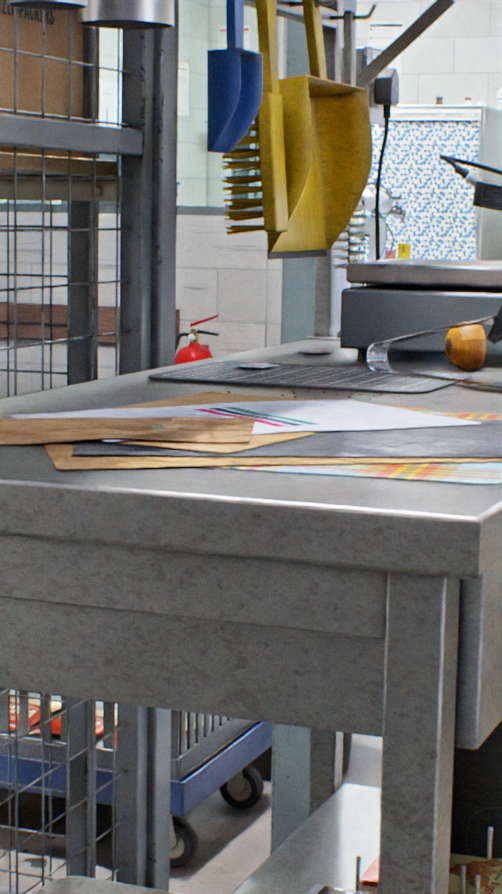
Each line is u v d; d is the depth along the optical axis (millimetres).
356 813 2309
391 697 1057
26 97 1874
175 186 2055
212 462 1173
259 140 1965
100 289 6686
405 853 1067
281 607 1084
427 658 1045
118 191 1960
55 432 1303
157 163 2014
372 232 8205
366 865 2125
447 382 1755
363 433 1336
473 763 2120
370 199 8128
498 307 1955
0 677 1209
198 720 2701
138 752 2090
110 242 6646
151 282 2033
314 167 2226
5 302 6819
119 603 1126
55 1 1316
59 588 1141
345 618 1069
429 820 1058
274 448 1243
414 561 1013
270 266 6419
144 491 1074
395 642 1052
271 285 6427
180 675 1157
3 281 6838
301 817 2536
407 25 9576
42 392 1623
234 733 2846
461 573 1004
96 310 2103
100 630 1175
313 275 2425
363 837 2221
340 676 1115
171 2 1465
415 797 1060
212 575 1099
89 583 1132
